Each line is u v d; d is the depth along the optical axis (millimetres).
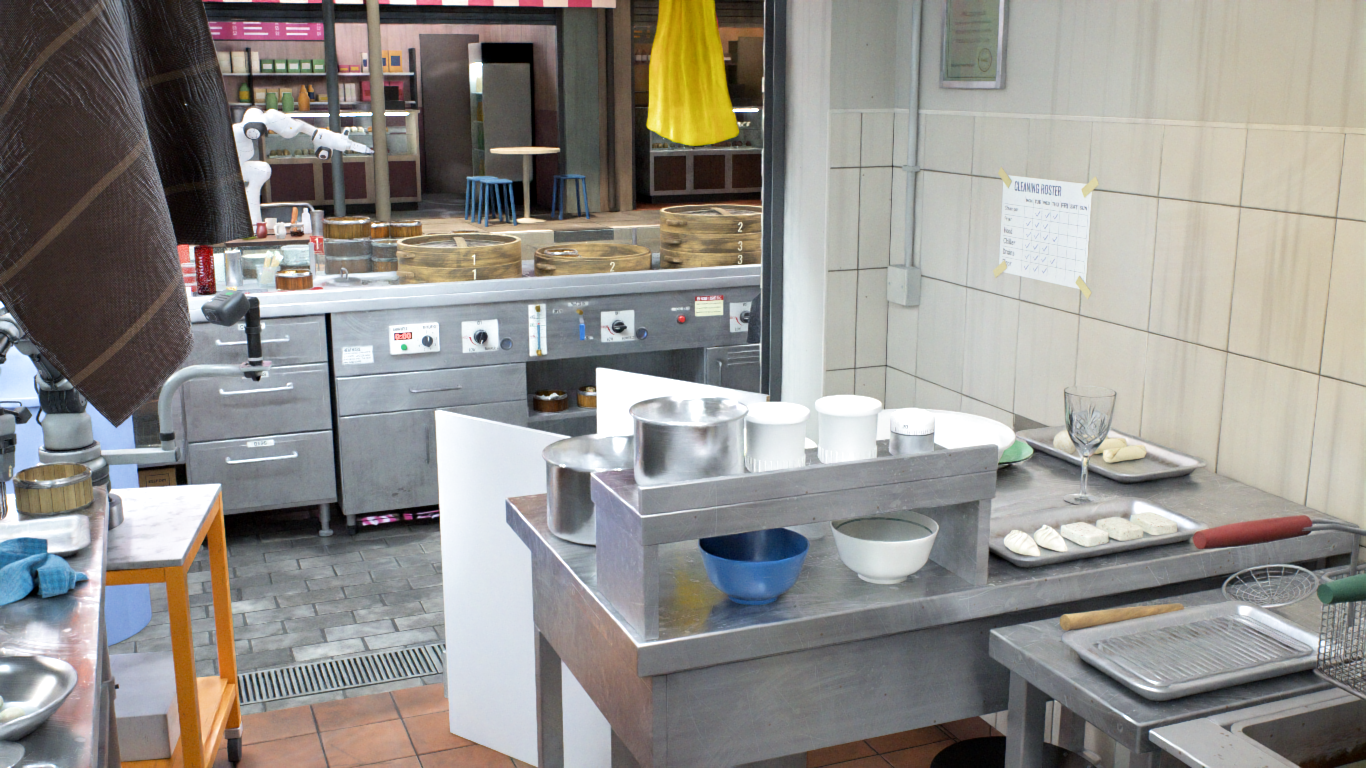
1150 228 2504
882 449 1918
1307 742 1599
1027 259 2860
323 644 3864
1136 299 2557
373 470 4715
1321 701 1612
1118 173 2573
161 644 3863
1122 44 2530
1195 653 1749
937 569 1913
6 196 1088
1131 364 2587
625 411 3571
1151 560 1948
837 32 3209
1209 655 1743
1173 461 2413
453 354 4744
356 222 5077
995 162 2939
